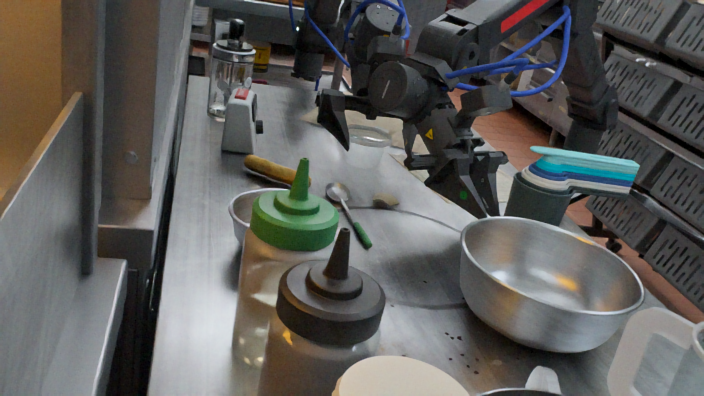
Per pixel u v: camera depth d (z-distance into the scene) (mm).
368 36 913
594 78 1056
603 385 554
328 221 454
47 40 549
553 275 680
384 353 539
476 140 786
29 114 574
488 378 534
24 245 330
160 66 607
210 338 516
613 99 1118
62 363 433
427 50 801
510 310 550
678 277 2192
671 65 2116
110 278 533
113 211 597
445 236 770
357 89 909
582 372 565
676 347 632
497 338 590
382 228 759
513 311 548
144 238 583
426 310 612
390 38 856
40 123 579
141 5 549
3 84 558
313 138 1012
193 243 649
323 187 840
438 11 2281
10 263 306
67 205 440
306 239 444
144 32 560
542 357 575
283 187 817
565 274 674
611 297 626
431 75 776
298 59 1331
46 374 418
